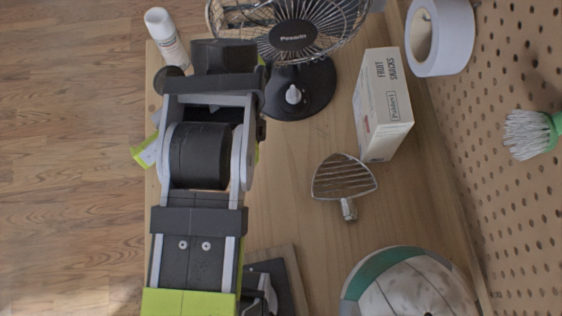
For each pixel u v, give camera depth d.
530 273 0.486
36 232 1.693
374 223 0.786
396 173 0.821
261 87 0.313
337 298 0.739
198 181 0.315
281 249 0.755
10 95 1.939
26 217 1.718
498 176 0.531
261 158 0.842
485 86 0.536
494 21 0.496
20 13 2.119
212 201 0.310
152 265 0.301
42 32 2.069
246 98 0.317
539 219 0.456
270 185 0.821
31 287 1.613
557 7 0.388
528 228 0.479
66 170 1.790
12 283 1.621
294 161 0.838
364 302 0.556
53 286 1.612
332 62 0.905
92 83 1.949
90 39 2.043
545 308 0.465
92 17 2.094
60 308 1.581
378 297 0.545
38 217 1.716
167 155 0.308
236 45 0.344
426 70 0.569
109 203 1.729
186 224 0.304
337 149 0.844
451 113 0.649
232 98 0.338
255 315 0.493
